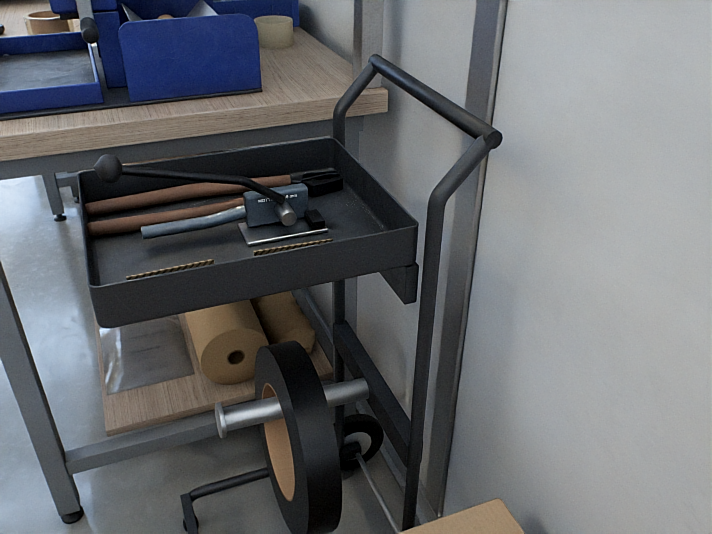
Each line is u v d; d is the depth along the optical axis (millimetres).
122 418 1436
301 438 1003
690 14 586
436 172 1106
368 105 1150
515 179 892
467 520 944
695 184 617
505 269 961
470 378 1137
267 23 1424
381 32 1111
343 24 1370
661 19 617
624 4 655
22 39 1290
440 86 1036
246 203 893
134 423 1424
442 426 1268
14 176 1026
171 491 1516
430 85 1066
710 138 592
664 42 619
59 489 1381
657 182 660
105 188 972
